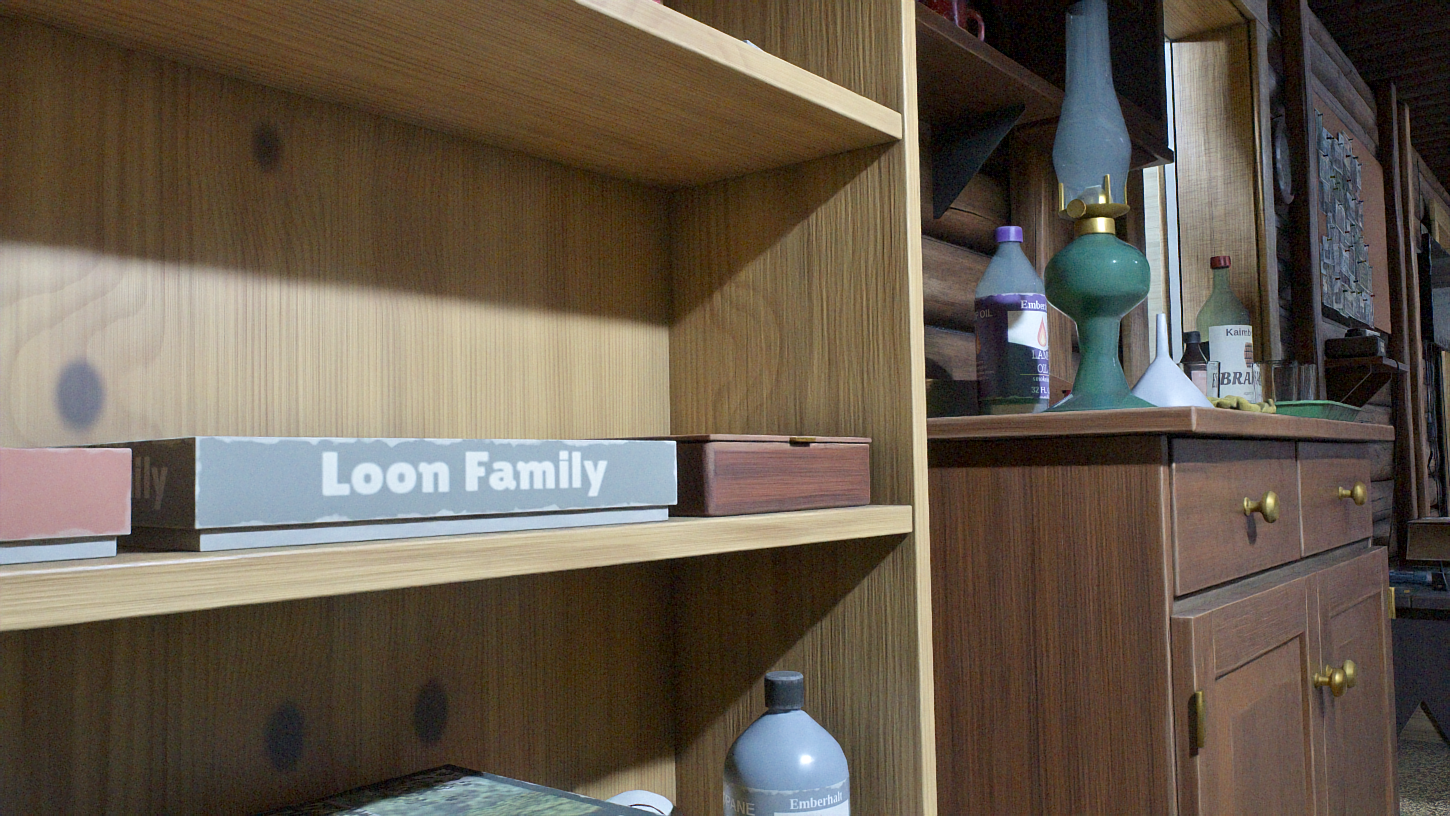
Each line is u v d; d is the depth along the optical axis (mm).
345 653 800
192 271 728
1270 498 1189
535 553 600
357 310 821
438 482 576
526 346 944
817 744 856
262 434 760
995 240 1386
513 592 921
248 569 477
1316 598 1381
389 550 531
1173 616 1017
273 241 773
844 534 832
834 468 871
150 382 704
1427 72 4293
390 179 848
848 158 960
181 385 719
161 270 713
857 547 943
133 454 526
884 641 924
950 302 1621
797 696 874
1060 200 1176
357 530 545
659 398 1069
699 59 737
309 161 797
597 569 996
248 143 762
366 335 826
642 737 1030
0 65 647
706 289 1055
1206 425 1014
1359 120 4287
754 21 1029
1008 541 1112
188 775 711
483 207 916
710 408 1048
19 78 655
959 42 1261
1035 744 1088
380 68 743
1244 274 2888
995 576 1119
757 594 1007
